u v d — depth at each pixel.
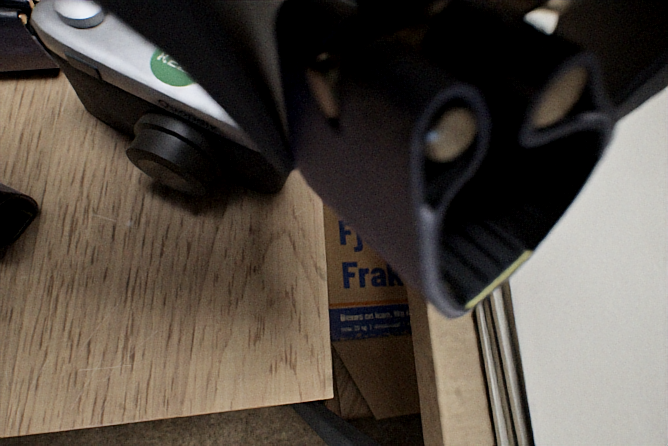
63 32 0.146
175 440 0.761
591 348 0.171
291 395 0.191
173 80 0.153
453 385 0.176
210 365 0.184
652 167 0.223
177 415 0.174
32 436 0.697
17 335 0.166
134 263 0.188
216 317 0.192
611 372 0.170
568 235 0.187
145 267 0.189
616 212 0.202
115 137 0.204
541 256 0.178
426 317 0.186
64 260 0.179
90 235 0.186
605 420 0.162
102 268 0.183
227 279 0.199
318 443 0.836
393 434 0.888
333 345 0.831
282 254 0.211
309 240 0.218
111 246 0.187
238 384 0.186
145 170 0.181
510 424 0.166
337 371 0.823
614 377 0.170
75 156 0.195
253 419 0.813
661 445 0.166
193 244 0.199
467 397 0.176
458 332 0.185
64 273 0.178
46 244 0.179
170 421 0.768
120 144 0.203
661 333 0.186
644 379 0.174
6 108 0.192
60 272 0.178
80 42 0.147
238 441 0.793
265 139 0.053
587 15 0.051
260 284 0.203
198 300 0.192
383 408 0.822
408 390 0.849
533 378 0.157
